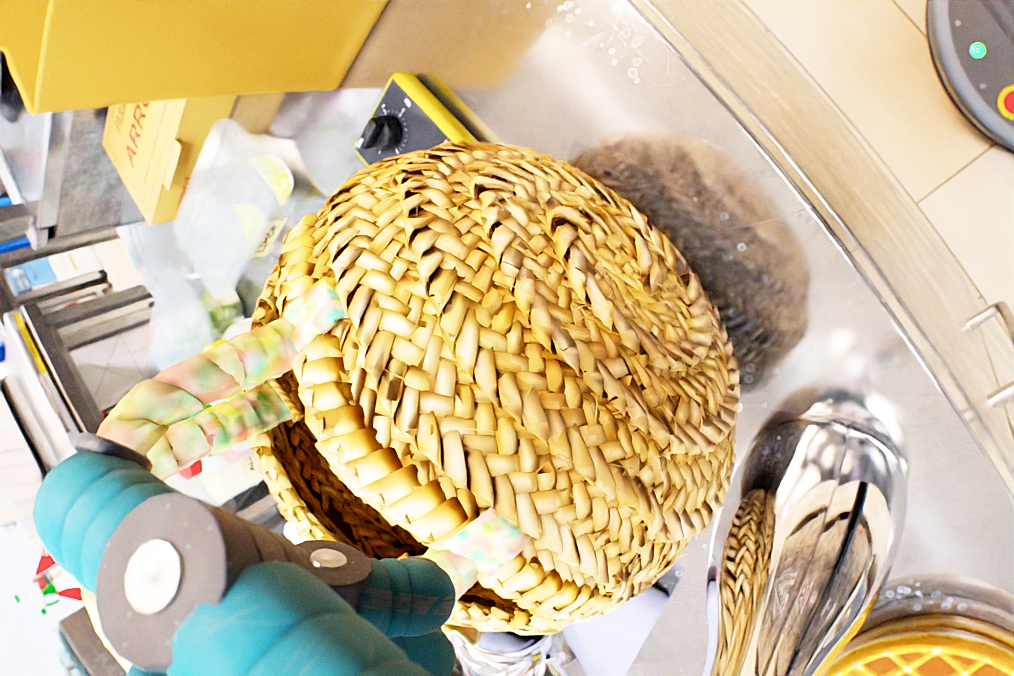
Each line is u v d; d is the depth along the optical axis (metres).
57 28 0.268
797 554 0.273
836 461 0.320
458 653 0.513
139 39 0.314
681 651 0.490
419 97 0.427
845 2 0.950
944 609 0.353
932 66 0.908
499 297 0.220
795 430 0.357
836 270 0.334
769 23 1.035
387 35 0.450
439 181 0.248
